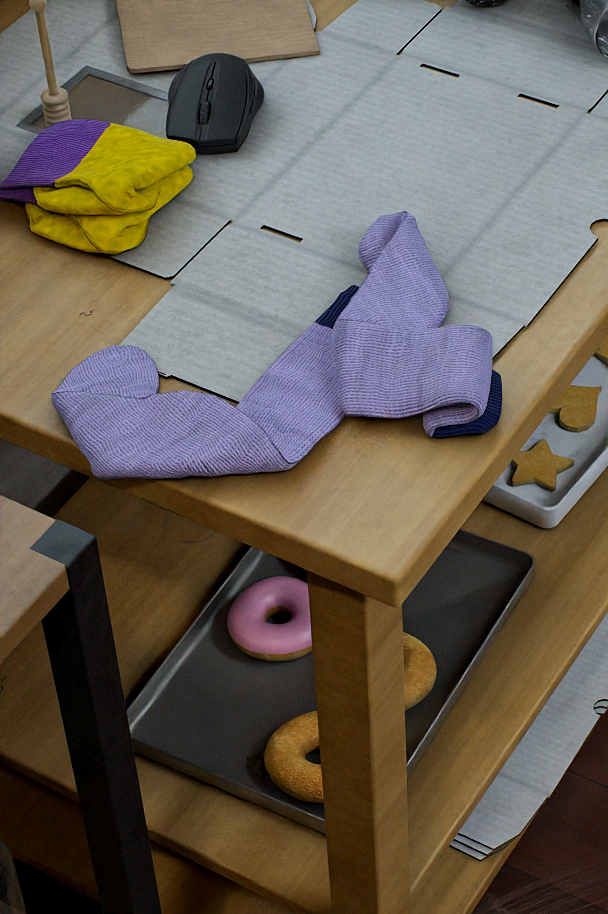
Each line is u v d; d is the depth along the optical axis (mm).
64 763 1789
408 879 1598
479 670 1838
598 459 1972
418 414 1344
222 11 1672
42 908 1991
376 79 1603
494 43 1629
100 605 1261
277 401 1343
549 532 1950
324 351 1374
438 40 1636
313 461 1318
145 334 1407
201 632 1879
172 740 1797
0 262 1474
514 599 1870
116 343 1407
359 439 1330
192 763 1755
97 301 1439
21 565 1213
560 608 1884
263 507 1292
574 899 1969
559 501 1936
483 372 1315
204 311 1421
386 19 1660
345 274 1441
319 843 1718
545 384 1358
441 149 1536
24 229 1499
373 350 1339
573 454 2016
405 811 1535
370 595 1268
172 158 1491
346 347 1342
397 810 1519
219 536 1968
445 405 1322
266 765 1749
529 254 1446
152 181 1468
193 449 1300
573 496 1955
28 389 1379
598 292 1419
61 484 2073
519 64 1607
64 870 1892
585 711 1978
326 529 1276
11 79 1628
